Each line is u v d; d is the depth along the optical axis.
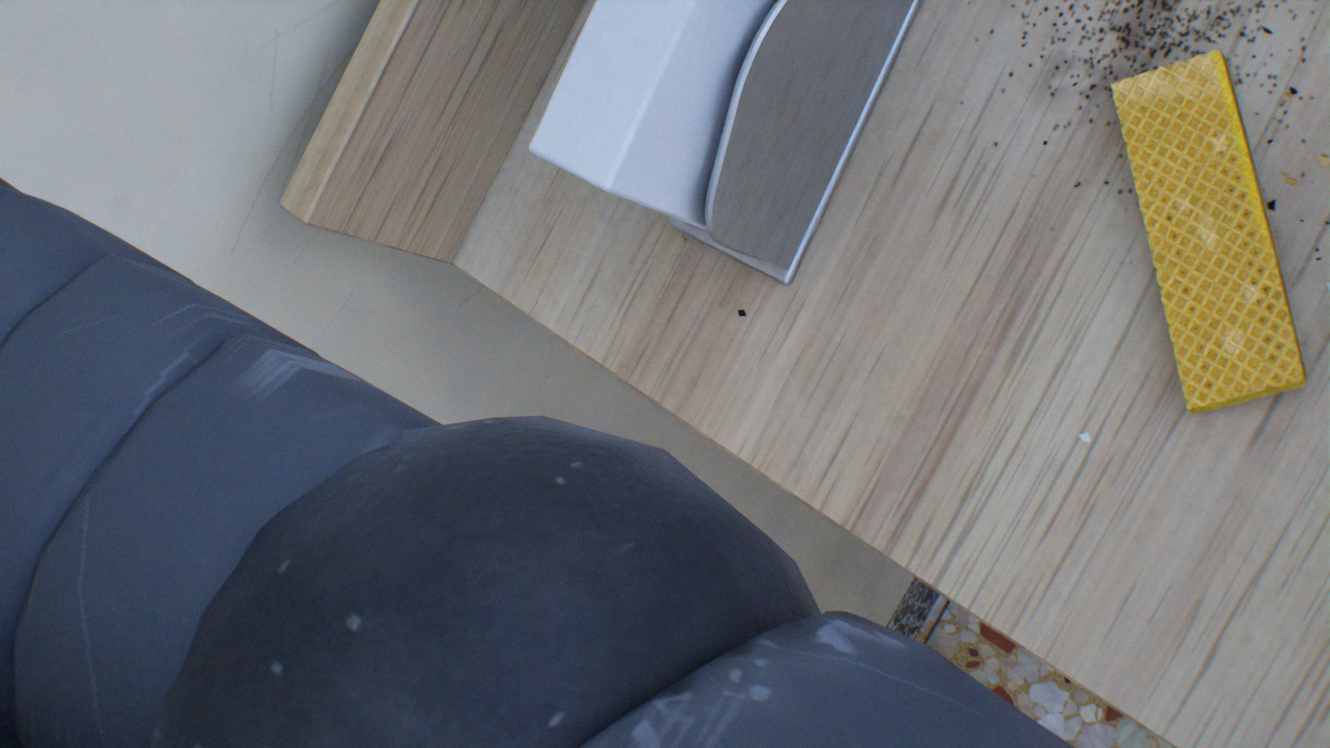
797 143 0.569
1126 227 0.544
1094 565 0.528
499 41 0.643
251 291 0.664
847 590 1.308
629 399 0.923
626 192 0.519
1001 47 0.579
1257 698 0.493
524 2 0.644
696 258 0.625
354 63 0.608
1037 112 0.568
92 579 0.050
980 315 0.565
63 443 0.053
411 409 0.056
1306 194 0.516
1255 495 0.506
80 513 0.051
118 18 0.558
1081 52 0.563
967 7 0.588
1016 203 0.565
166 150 0.600
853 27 0.568
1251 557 0.503
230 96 0.612
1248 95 0.531
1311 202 0.514
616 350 0.635
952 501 0.557
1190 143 0.525
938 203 0.580
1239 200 0.513
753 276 0.611
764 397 0.600
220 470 0.051
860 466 0.576
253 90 0.619
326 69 0.643
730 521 0.051
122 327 0.056
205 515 0.050
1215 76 0.525
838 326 0.591
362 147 0.612
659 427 0.962
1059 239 0.555
